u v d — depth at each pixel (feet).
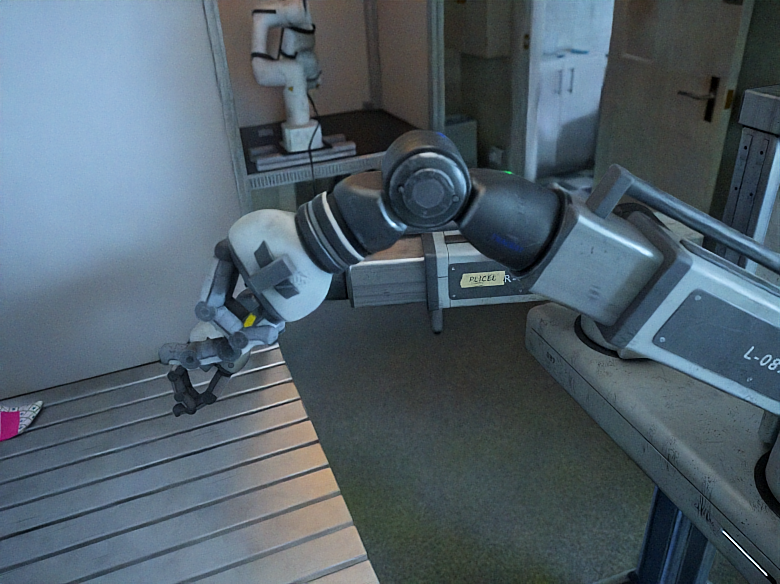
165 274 3.720
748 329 1.558
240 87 8.350
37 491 3.023
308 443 3.233
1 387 3.654
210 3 3.128
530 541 5.734
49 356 3.678
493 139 12.984
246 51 8.181
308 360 8.463
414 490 6.344
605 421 2.734
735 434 2.358
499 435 6.983
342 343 8.784
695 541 3.943
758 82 7.150
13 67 2.982
